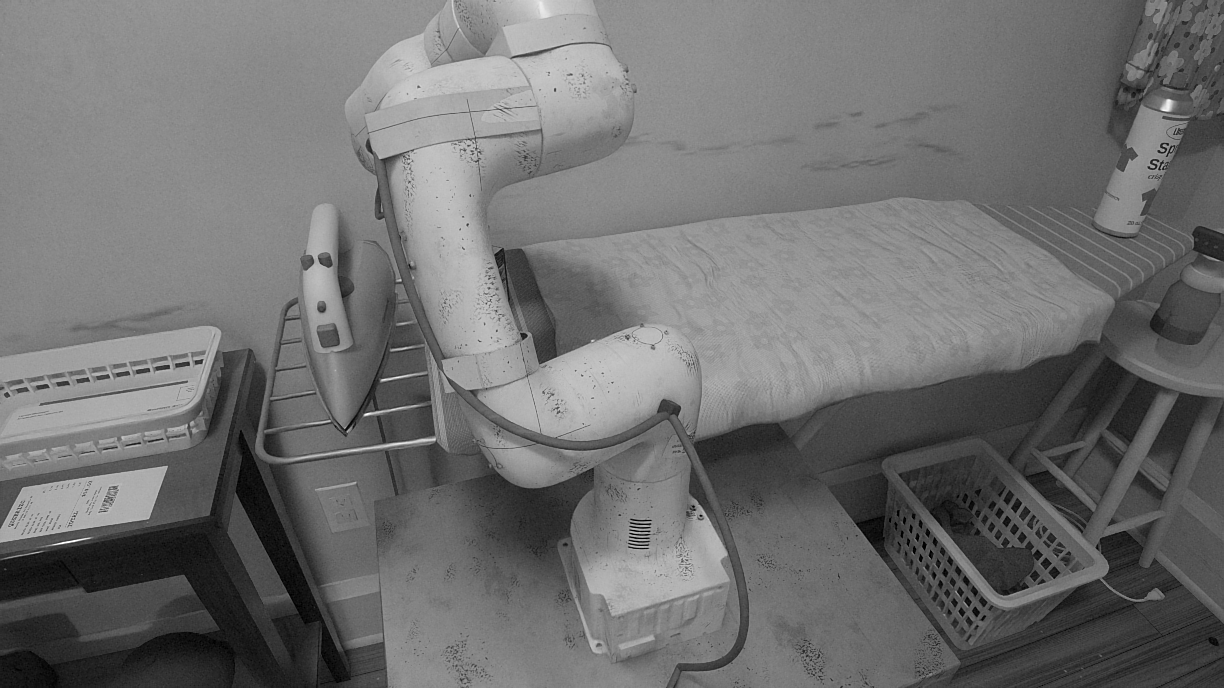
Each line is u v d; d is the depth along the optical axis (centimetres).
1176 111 86.7
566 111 41.8
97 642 119.7
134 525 68.4
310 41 77.4
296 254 91.4
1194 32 104.6
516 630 60.1
